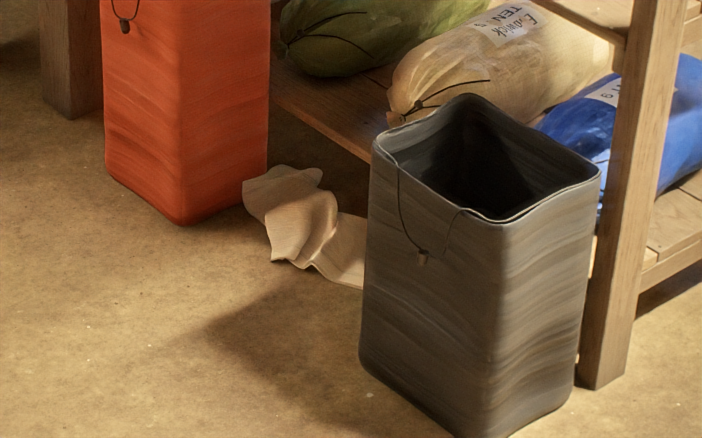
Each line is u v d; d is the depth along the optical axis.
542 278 2.498
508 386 2.574
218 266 2.938
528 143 2.581
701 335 2.826
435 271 2.548
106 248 2.970
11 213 3.041
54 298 2.864
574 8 2.492
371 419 2.656
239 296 2.878
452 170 2.702
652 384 2.732
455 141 2.675
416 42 3.124
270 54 3.169
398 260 2.597
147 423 2.639
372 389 2.709
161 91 2.914
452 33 2.945
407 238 2.565
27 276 2.907
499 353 2.507
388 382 2.692
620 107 2.482
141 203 3.072
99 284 2.894
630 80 2.451
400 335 2.630
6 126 3.249
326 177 3.144
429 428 2.644
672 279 2.937
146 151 3.026
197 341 2.788
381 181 2.542
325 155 3.198
